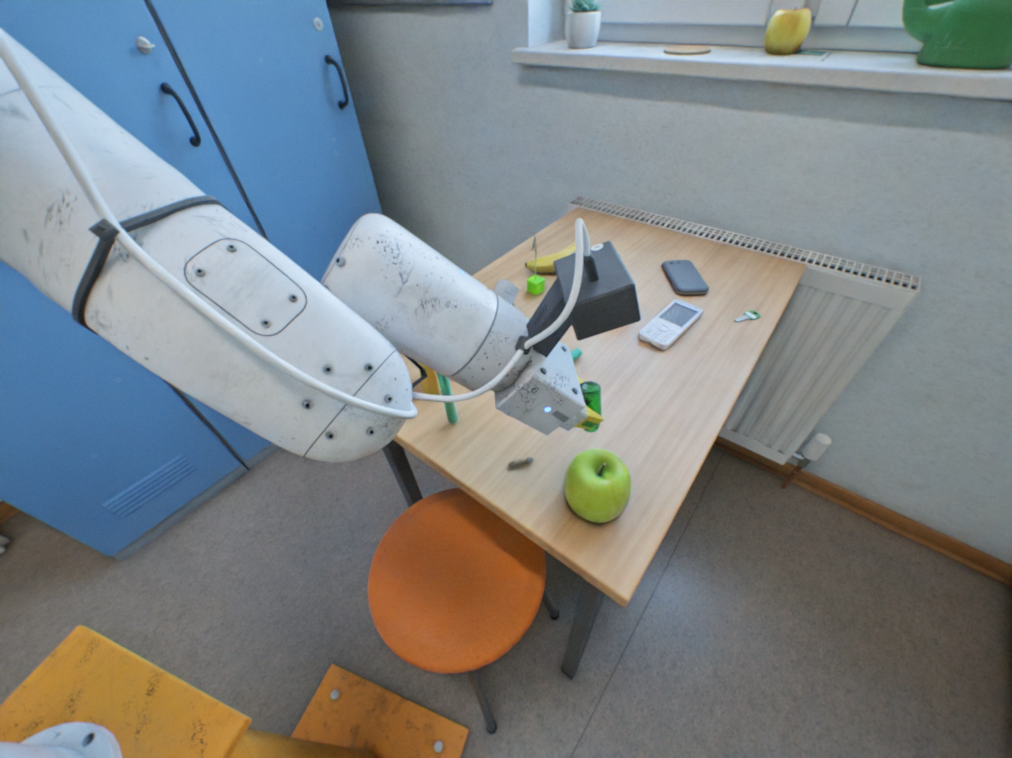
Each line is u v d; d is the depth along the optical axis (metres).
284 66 1.006
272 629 1.075
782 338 0.998
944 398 0.945
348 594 1.129
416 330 0.265
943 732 0.883
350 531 1.258
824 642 1.007
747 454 1.382
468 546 0.743
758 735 0.891
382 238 0.245
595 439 0.546
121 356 0.989
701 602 1.080
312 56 1.043
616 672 0.981
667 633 1.034
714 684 0.957
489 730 0.898
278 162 1.082
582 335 0.283
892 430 1.058
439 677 0.988
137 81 0.824
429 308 0.261
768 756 0.867
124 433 1.062
